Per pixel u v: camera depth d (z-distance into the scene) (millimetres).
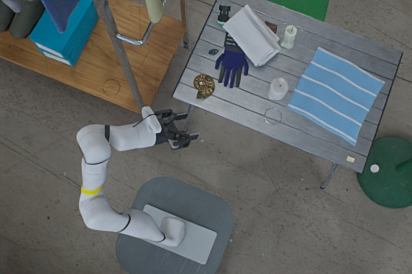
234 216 2471
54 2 1718
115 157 2530
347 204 2505
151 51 2450
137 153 2539
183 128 2493
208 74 1918
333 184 2530
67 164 2512
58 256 2393
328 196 2512
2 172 2491
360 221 2484
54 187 2479
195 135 1439
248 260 2417
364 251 2446
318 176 2538
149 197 2184
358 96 1910
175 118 1471
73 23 2258
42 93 2607
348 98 1907
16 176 2488
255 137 2582
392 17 2793
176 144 1380
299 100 1897
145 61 2435
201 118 2599
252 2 2007
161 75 2419
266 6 2004
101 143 1256
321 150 1853
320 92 1909
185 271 2106
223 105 1887
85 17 2298
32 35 2236
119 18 2492
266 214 2478
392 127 2621
